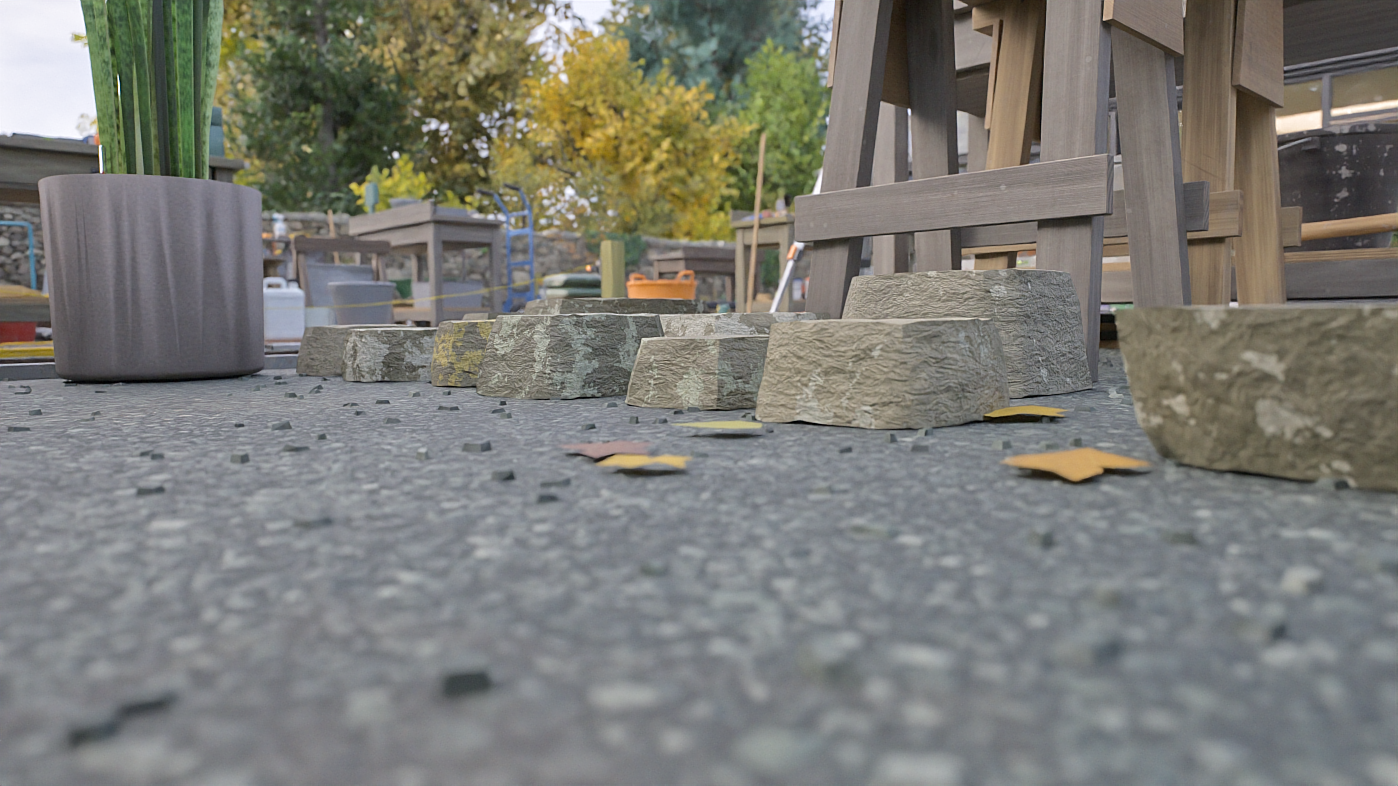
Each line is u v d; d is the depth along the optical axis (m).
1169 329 0.469
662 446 0.597
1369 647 0.223
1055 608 0.256
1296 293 1.821
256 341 1.472
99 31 1.385
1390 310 0.395
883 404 0.672
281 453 0.587
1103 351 2.074
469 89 23.543
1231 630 0.235
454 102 22.762
